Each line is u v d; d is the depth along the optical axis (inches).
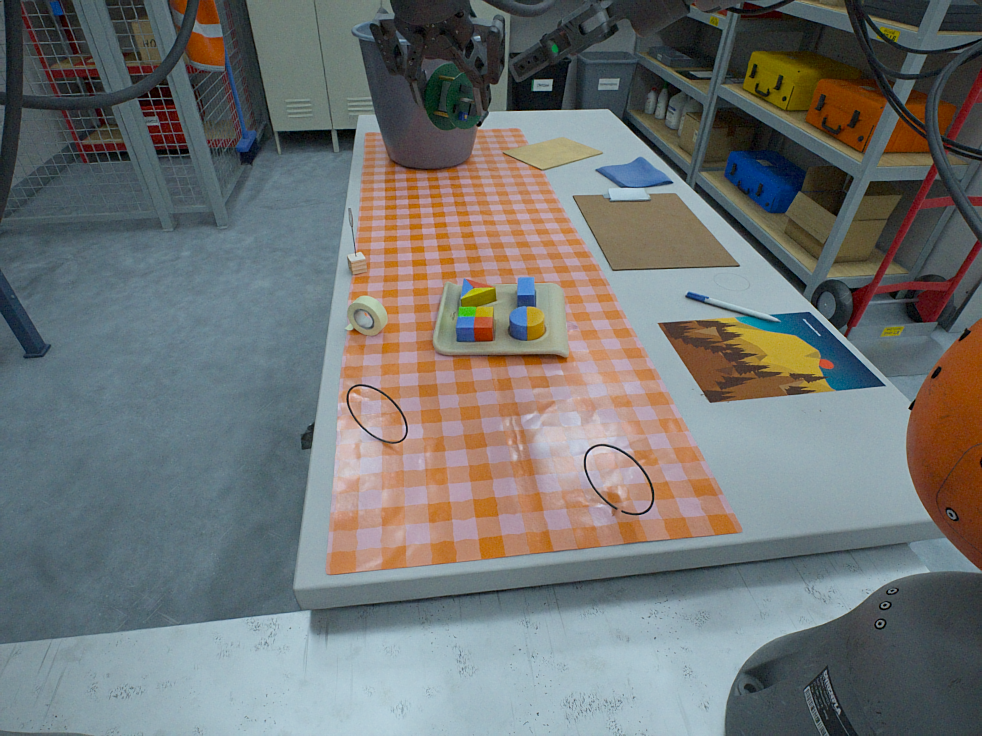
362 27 48.43
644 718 19.47
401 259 38.79
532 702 19.84
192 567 55.43
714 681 20.42
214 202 109.19
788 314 34.20
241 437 68.88
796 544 22.65
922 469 10.89
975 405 9.75
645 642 21.50
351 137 155.39
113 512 60.24
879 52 96.29
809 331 32.87
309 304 91.46
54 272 98.61
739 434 26.45
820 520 22.78
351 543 21.74
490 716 19.48
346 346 31.24
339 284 36.28
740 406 27.92
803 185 97.33
